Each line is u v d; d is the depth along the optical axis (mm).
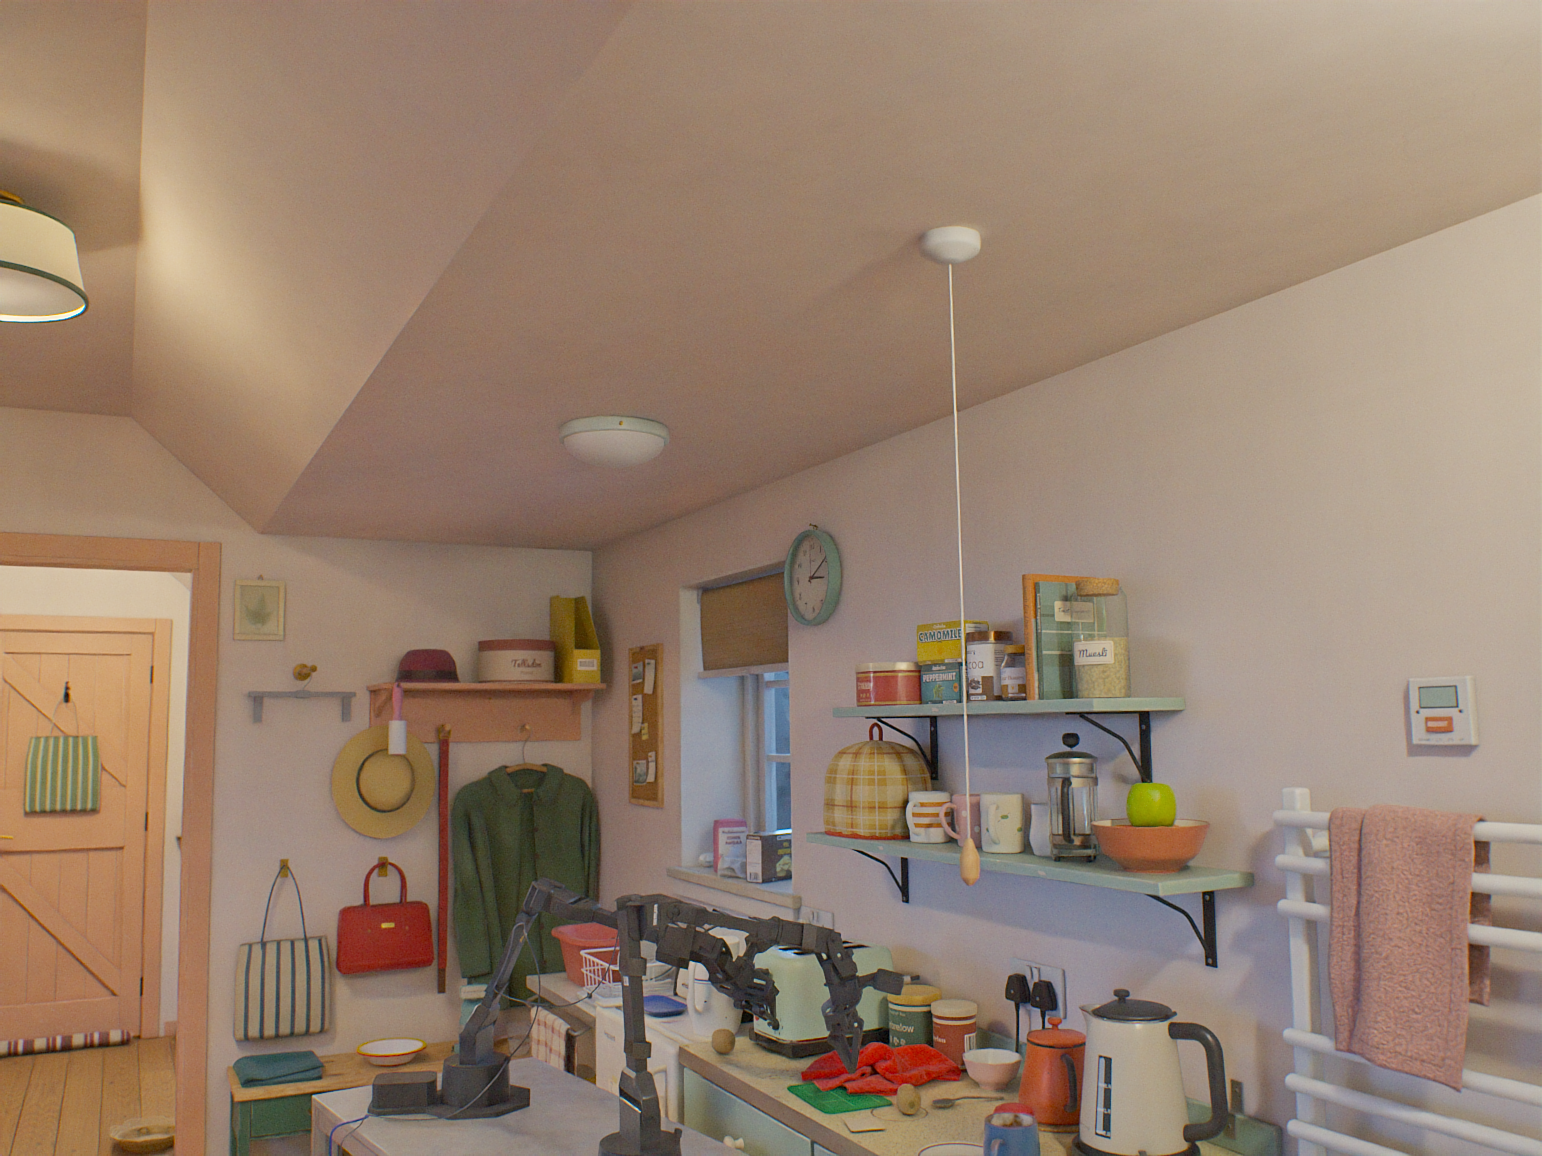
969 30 1167
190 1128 3816
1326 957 1771
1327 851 1770
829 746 3049
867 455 2950
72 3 1693
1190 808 2015
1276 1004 1844
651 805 3997
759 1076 2348
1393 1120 1661
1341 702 1771
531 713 4463
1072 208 1583
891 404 2561
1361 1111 1706
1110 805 2179
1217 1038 1795
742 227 1633
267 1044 3959
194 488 4050
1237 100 1303
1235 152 1426
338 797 4104
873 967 2570
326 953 4019
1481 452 1596
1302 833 1738
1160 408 2113
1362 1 1117
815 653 3130
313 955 3993
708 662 3859
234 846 3984
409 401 2478
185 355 2990
